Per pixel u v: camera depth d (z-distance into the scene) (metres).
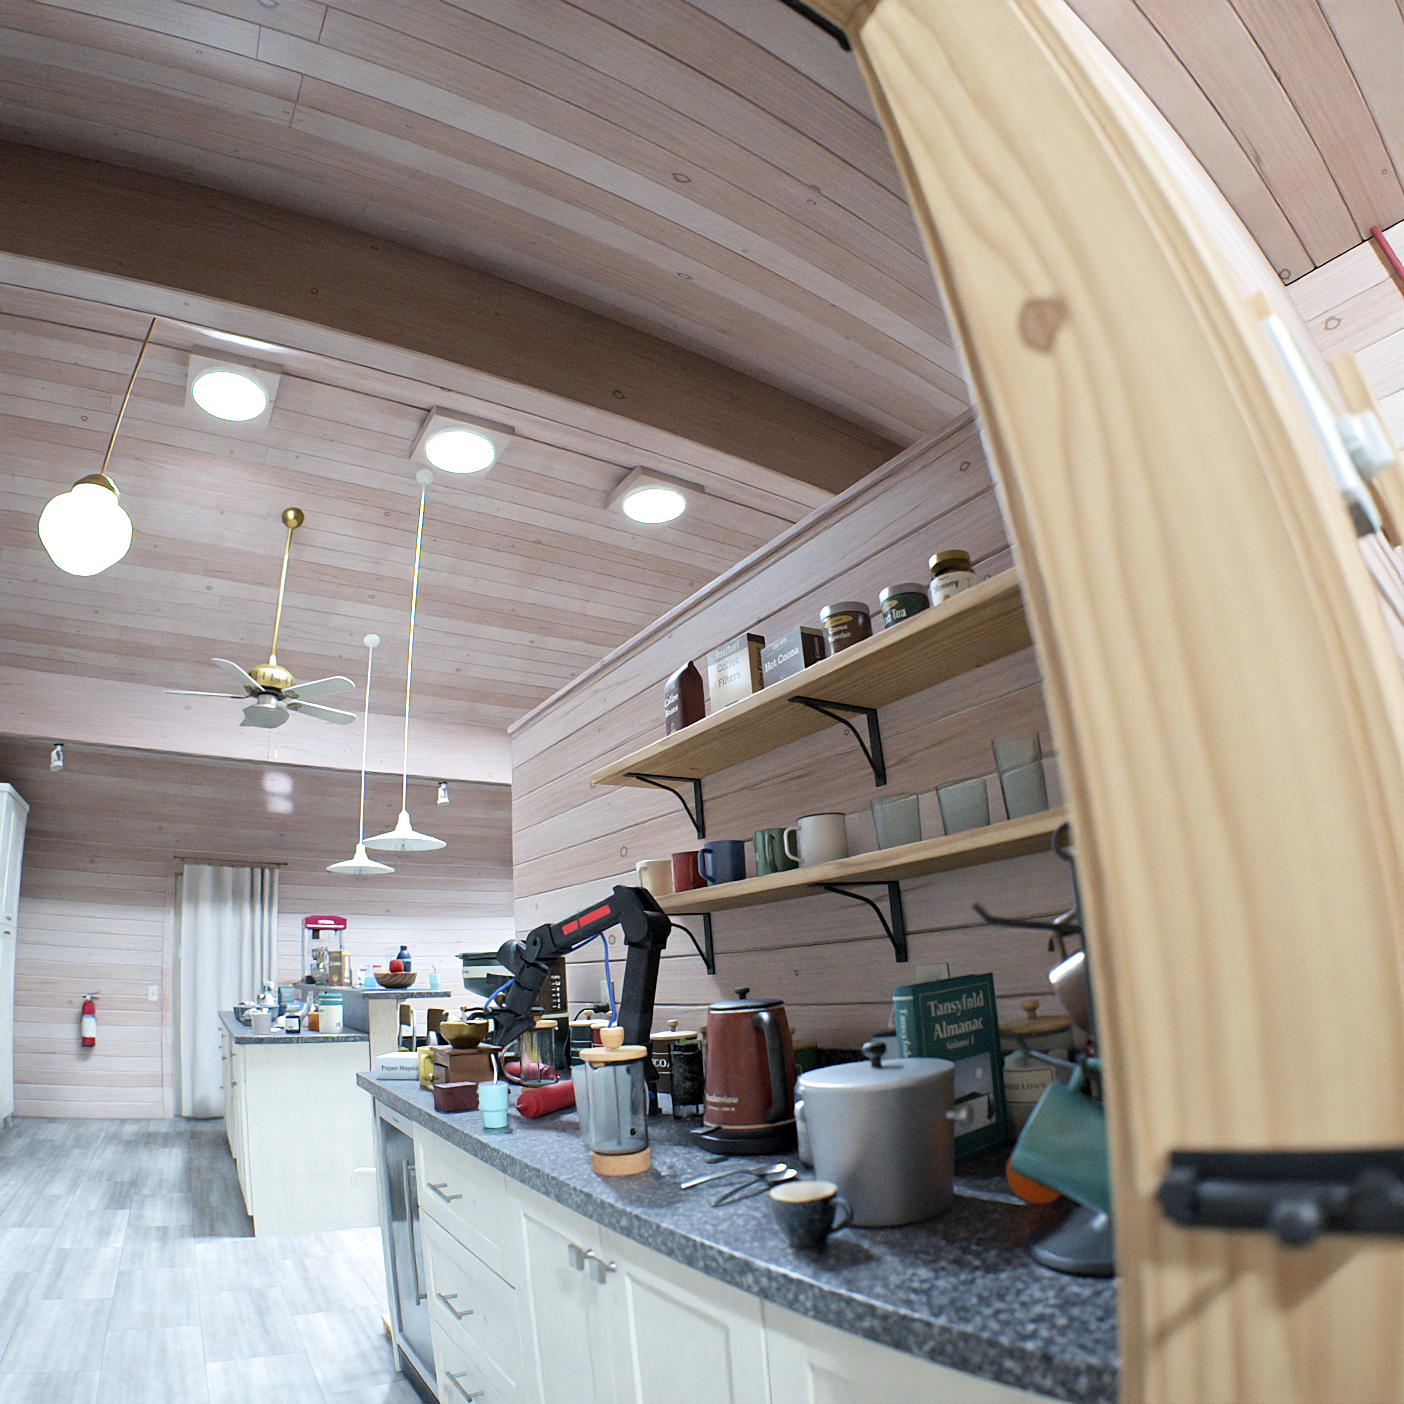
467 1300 1.280
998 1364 0.428
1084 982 0.653
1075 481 0.359
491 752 6.057
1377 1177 0.202
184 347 3.326
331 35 0.940
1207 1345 0.240
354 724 5.469
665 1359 0.764
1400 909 0.228
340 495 4.354
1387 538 0.732
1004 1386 0.437
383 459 4.310
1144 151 0.334
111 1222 2.629
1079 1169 0.512
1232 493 0.294
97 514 1.988
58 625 4.085
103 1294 1.924
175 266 1.435
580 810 2.409
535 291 2.052
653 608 5.882
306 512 4.337
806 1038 1.504
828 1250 0.648
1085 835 0.342
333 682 3.860
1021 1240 0.603
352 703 5.442
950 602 1.073
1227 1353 0.233
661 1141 1.162
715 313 1.996
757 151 1.171
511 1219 1.118
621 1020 1.433
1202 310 0.312
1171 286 0.318
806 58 0.899
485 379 1.894
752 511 5.498
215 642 4.660
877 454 2.796
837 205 1.298
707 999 1.780
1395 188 1.059
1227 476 0.296
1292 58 0.860
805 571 1.684
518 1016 1.573
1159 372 0.324
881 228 1.344
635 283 1.884
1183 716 0.305
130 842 5.434
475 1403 1.229
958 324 0.435
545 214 1.557
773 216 1.394
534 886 2.632
